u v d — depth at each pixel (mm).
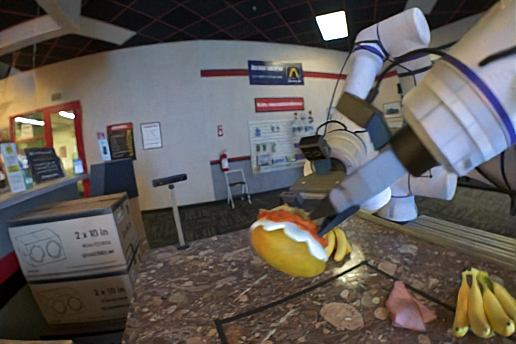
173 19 3279
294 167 5325
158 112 4239
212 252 909
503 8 86
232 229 3271
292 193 385
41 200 1094
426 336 342
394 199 887
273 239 262
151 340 432
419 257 642
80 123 3826
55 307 838
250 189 4987
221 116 4609
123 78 3975
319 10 3474
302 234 272
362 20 3806
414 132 167
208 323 500
